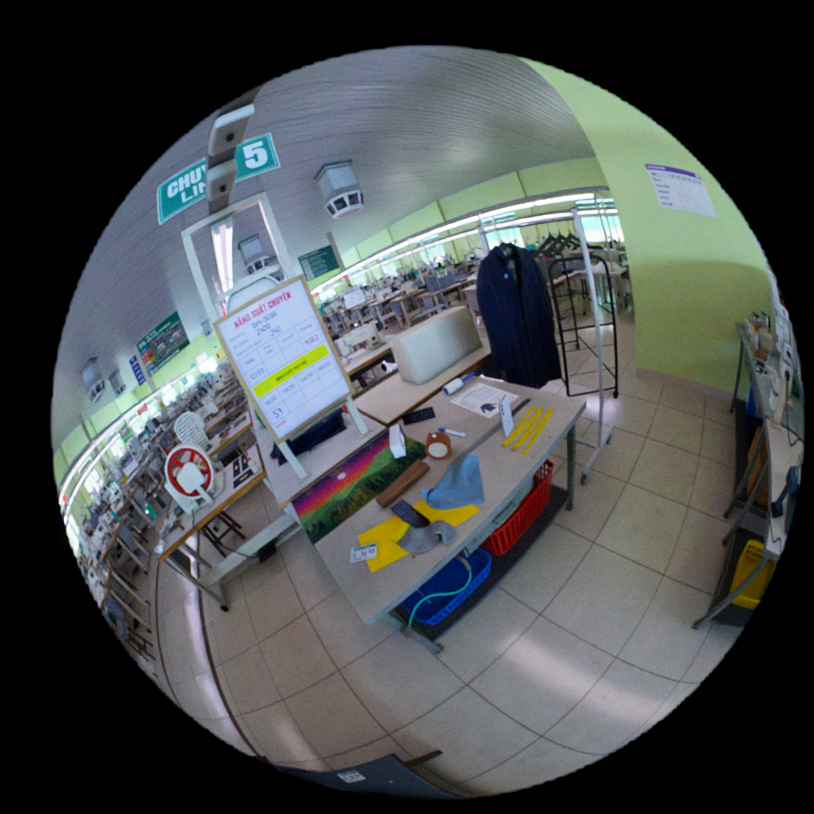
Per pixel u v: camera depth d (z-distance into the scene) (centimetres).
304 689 95.1
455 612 112.5
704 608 59.9
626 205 135.9
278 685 95.9
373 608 68.8
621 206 140.3
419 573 75.5
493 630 111.0
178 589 172.6
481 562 131.3
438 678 95.6
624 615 87.8
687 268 126.5
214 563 199.6
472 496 93.9
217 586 166.3
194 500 142.1
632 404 204.0
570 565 125.1
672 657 51.6
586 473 158.6
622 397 216.2
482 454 109.7
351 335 271.4
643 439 170.2
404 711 81.4
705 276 114.7
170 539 124.3
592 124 90.5
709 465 121.8
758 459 67.9
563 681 74.3
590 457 164.2
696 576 78.0
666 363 194.0
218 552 212.3
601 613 95.2
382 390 192.9
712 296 118.6
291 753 46.2
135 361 725.6
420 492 103.7
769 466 36.7
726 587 51.0
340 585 78.2
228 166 41.1
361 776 25.3
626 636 78.1
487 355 186.4
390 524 94.7
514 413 124.1
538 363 180.3
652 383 214.0
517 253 142.9
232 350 98.1
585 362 284.8
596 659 76.4
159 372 1729.2
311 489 125.7
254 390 109.0
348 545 91.9
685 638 55.1
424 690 91.0
